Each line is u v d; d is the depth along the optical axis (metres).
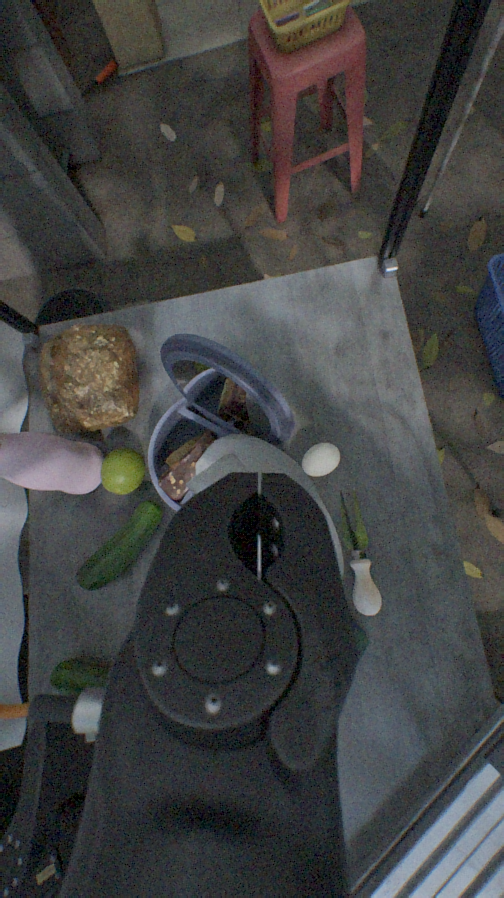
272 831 0.071
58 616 0.526
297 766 0.071
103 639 0.510
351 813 0.428
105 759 0.083
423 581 0.461
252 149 1.417
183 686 0.084
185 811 0.073
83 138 1.520
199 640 0.094
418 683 0.441
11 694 0.502
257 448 0.340
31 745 0.355
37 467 0.408
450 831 0.384
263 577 0.183
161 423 0.497
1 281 1.568
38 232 1.340
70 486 0.480
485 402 1.170
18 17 1.155
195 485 0.223
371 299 0.541
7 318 0.561
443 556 0.463
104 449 0.564
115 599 0.518
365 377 0.521
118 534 0.494
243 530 0.157
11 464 0.382
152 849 0.068
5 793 0.364
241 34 1.613
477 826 0.376
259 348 0.555
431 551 0.466
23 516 0.556
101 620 0.515
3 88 1.011
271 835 0.071
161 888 0.063
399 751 0.432
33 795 0.325
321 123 1.434
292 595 0.106
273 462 0.297
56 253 1.448
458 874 0.371
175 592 0.107
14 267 1.497
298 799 0.076
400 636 0.454
